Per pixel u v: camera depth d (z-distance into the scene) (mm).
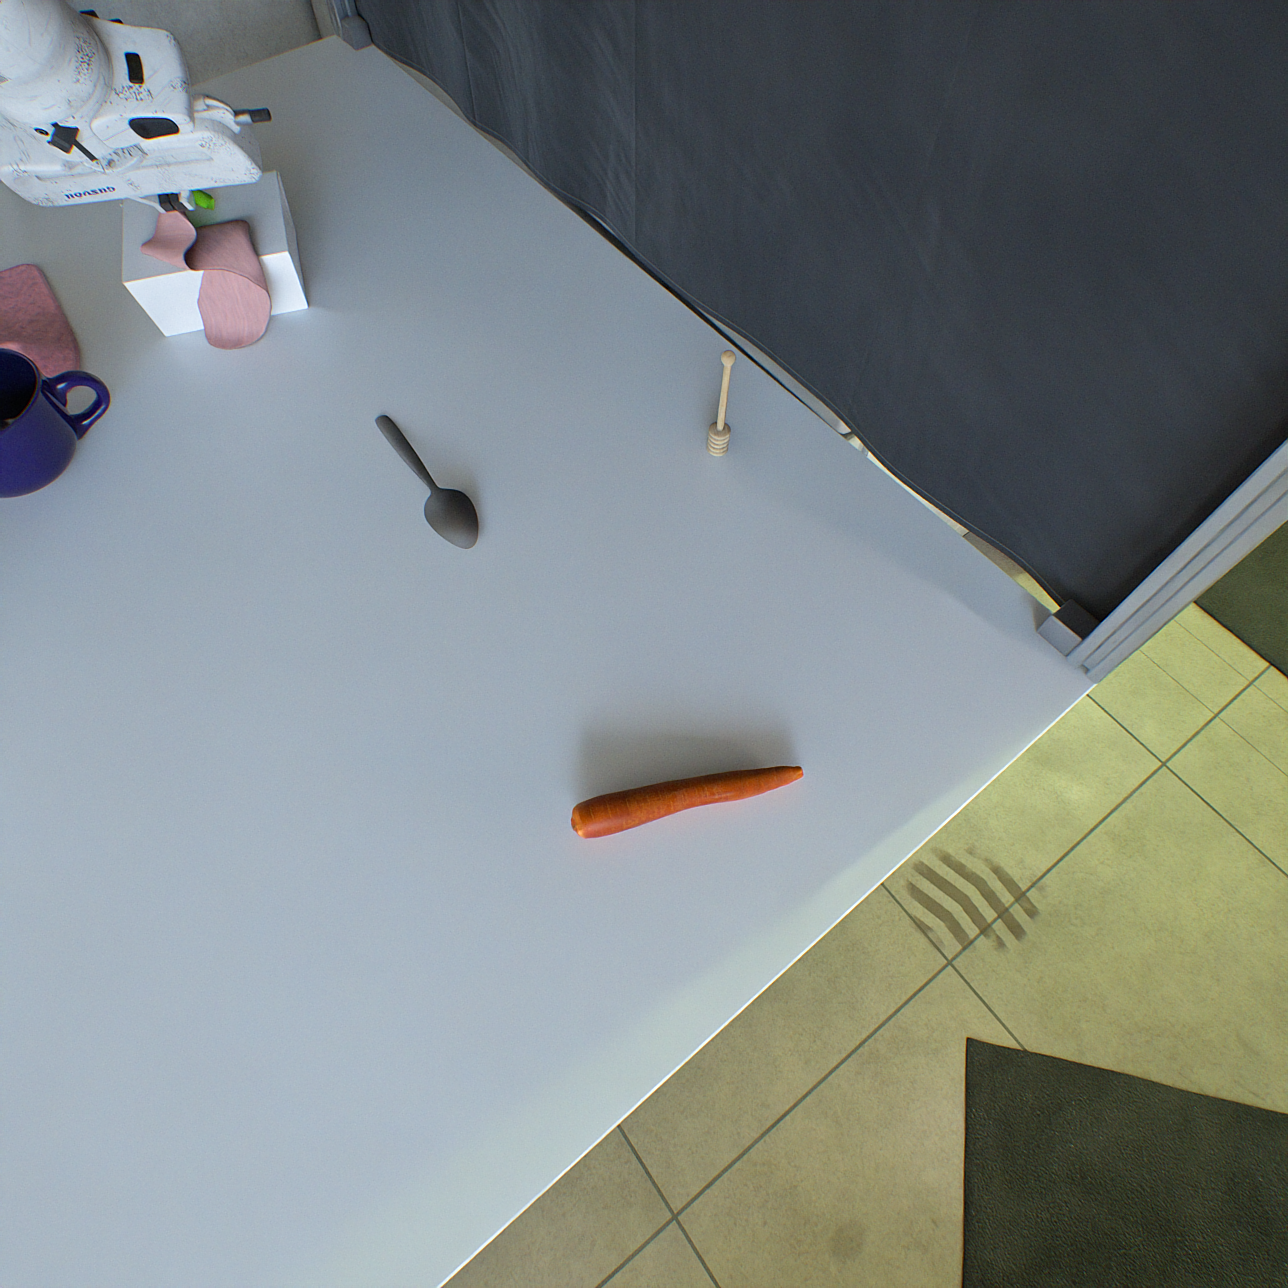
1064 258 497
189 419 763
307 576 677
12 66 505
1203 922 1388
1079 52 431
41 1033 510
